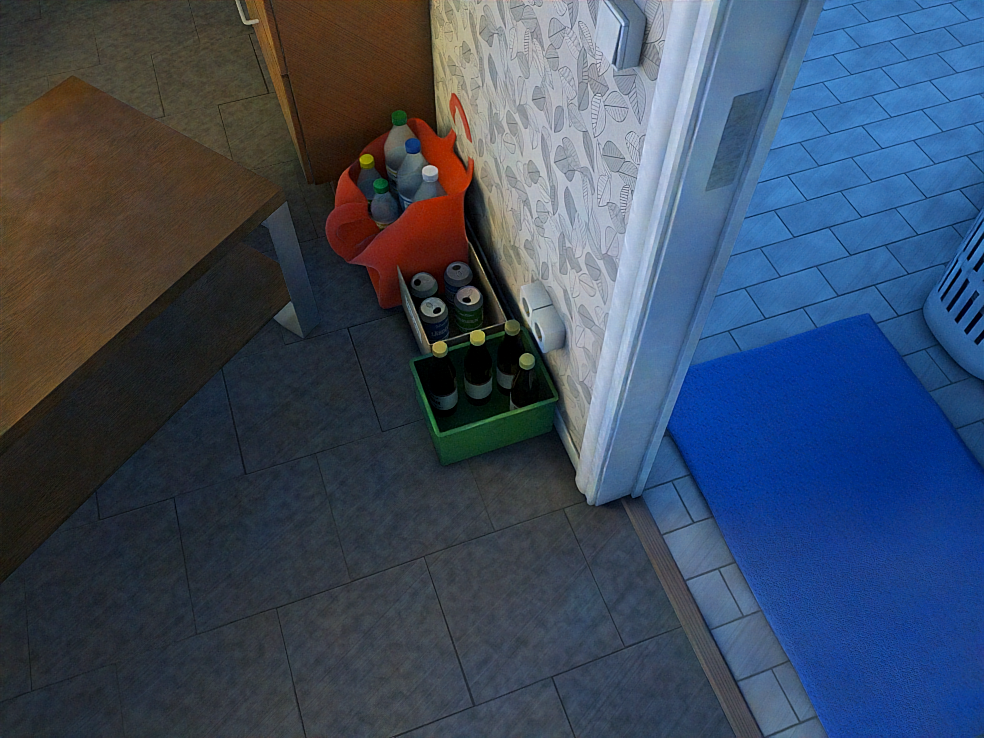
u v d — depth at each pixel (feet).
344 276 6.701
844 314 6.506
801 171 7.385
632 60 3.139
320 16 5.733
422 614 5.206
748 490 5.638
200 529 5.510
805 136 7.626
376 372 6.199
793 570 5.332
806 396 6.065
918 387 6.091
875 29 8.512
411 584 5.310
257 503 5.613
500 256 6.108
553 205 4.619
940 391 6.119
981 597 5.252
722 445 5.826
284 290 5.941
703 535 5.497
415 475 5.731
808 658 5.026
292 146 7.536
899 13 8.665
